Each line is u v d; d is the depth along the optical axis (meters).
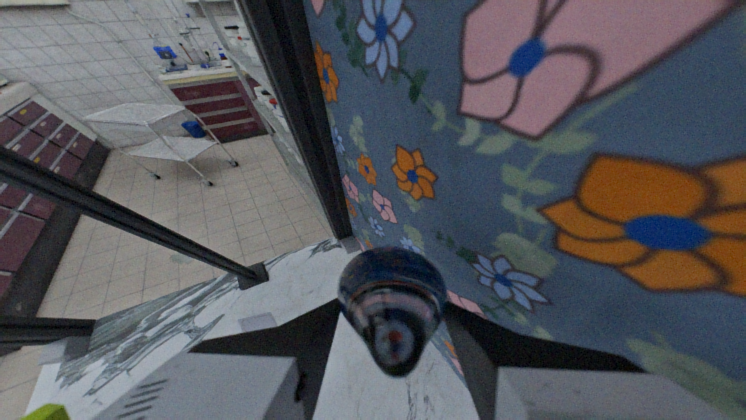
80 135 2.247
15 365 1.072
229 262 0.390
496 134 0.079
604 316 0.080
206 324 0.408
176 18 2.050
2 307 1.146
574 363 0.057
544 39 0.055
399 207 0.190
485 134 0.083
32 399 0.339
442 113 0.095
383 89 0.122
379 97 0.130
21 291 1.247
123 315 0.425
